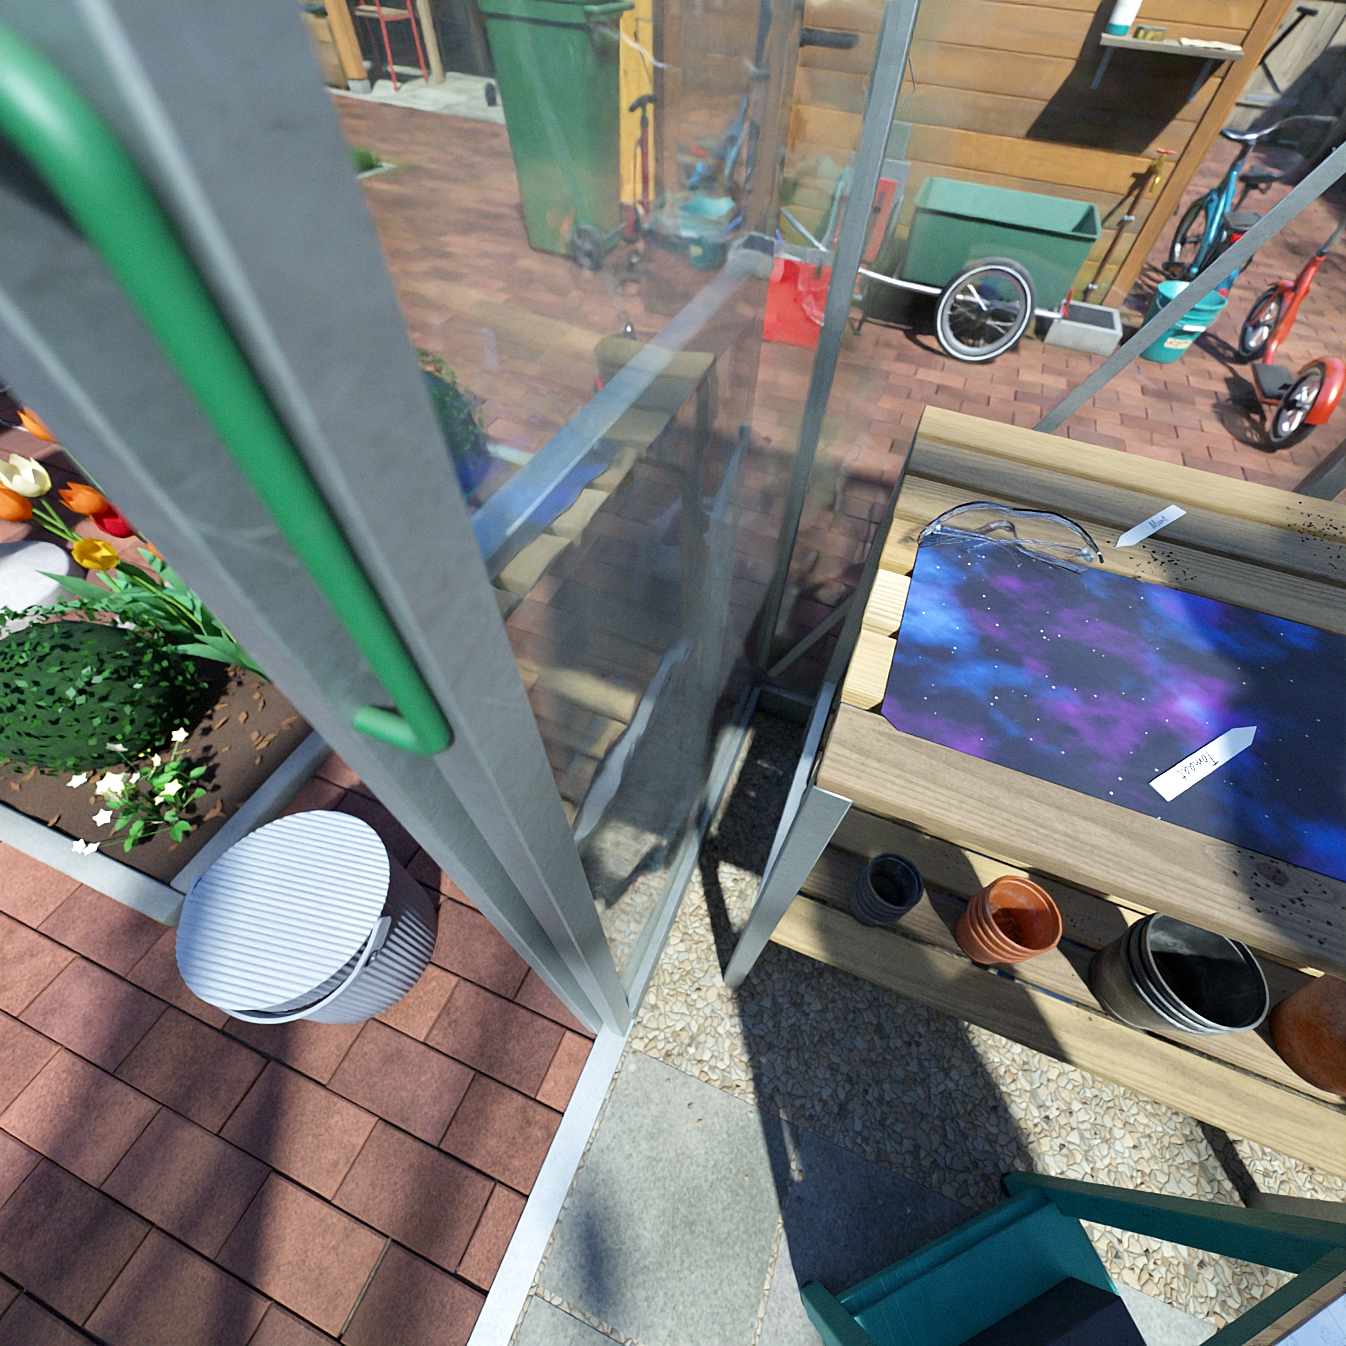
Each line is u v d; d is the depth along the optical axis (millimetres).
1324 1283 411
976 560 542
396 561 136
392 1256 808
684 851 1084
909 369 2508
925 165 2701
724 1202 859
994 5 2289
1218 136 6114
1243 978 700
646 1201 854
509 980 1020
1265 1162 925
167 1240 805
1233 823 393
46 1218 811
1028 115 2470
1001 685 453
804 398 2305
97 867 1059
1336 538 605
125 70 70
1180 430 2324
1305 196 508
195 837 1113
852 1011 1017
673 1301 795
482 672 187
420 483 135
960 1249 745
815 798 424
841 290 692
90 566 1025
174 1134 871
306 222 94
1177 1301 824
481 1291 800
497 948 1049
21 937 1017
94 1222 811
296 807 1185
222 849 1088
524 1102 918
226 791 1174
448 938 1054
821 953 814
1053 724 434
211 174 80
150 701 1108
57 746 1025
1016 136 2528
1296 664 485
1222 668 477
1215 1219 540
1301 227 4196
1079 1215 724
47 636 1026
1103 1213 682
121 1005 966
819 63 2581
